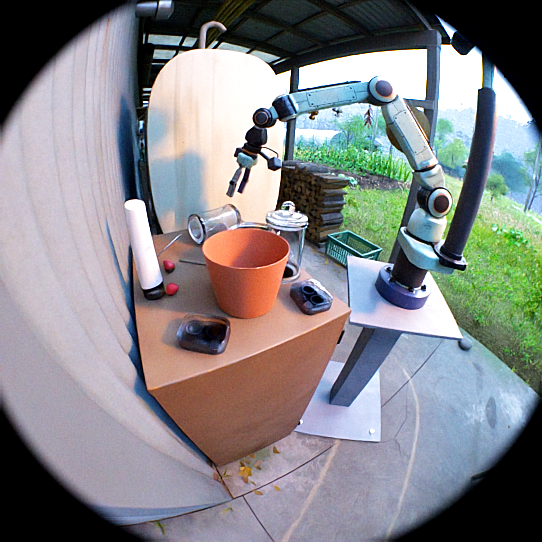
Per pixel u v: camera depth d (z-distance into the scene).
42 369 0.063
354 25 1.037
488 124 0.230
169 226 0.734
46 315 0.099
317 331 0.365
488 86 0.192
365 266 0.715
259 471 0.668
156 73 2.555
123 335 0.286
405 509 0.436
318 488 0.598
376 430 0.801
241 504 0.533
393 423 0.829
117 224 0.431
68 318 0.120
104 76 0.252
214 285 0.341
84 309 0.172
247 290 0.318
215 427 0.403
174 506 0.116
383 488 0.553
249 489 0.595
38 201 0.107
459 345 1.207
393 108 0.351
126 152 0.812
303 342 0.373
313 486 0.607
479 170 0.285
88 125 0.217
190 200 0.723
